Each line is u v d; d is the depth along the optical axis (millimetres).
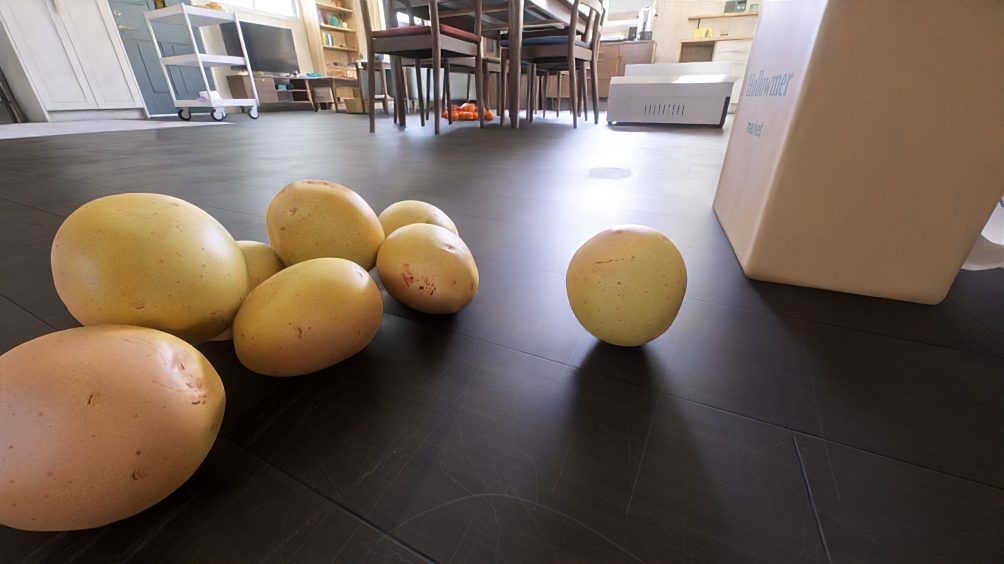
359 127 2219
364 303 210
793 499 151
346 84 4950
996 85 233
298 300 189
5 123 3487
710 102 2045
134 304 155
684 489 156
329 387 213
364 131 1934
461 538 139
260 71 5429
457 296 251
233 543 137
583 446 176
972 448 172
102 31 3598
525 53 2038
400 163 956
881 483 157
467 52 1844
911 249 284
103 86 3680
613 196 625
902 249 286
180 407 138
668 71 2475
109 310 152
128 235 158
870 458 168
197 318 173
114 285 151
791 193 298
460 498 153
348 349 207
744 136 431
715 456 170
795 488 156
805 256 314
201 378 154
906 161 265
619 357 237
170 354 147
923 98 248
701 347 246
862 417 190
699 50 4654
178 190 687
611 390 210
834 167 282
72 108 3510
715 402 201
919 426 184
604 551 135
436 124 1698
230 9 5073
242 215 533
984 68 232
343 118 3331
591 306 215
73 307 153
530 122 2581
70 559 131
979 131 244
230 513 147
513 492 156
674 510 148
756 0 4247
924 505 148
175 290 163
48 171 901
